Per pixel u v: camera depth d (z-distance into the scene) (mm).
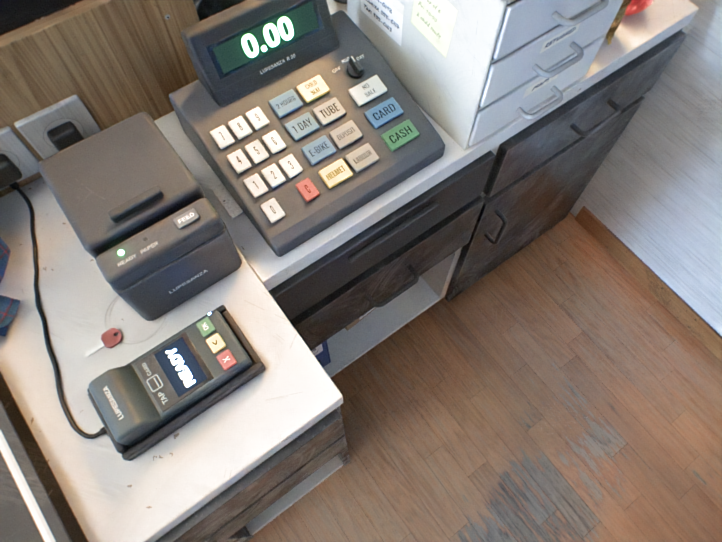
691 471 1351
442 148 770
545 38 681
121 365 649
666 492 1328
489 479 1333
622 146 1362
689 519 1303
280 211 694
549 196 1242
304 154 724
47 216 736
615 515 1304
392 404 1407
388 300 951
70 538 566
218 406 631
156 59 733
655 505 1315
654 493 1327
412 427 1383
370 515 1292
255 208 695
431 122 821
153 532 572
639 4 906
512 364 1461
